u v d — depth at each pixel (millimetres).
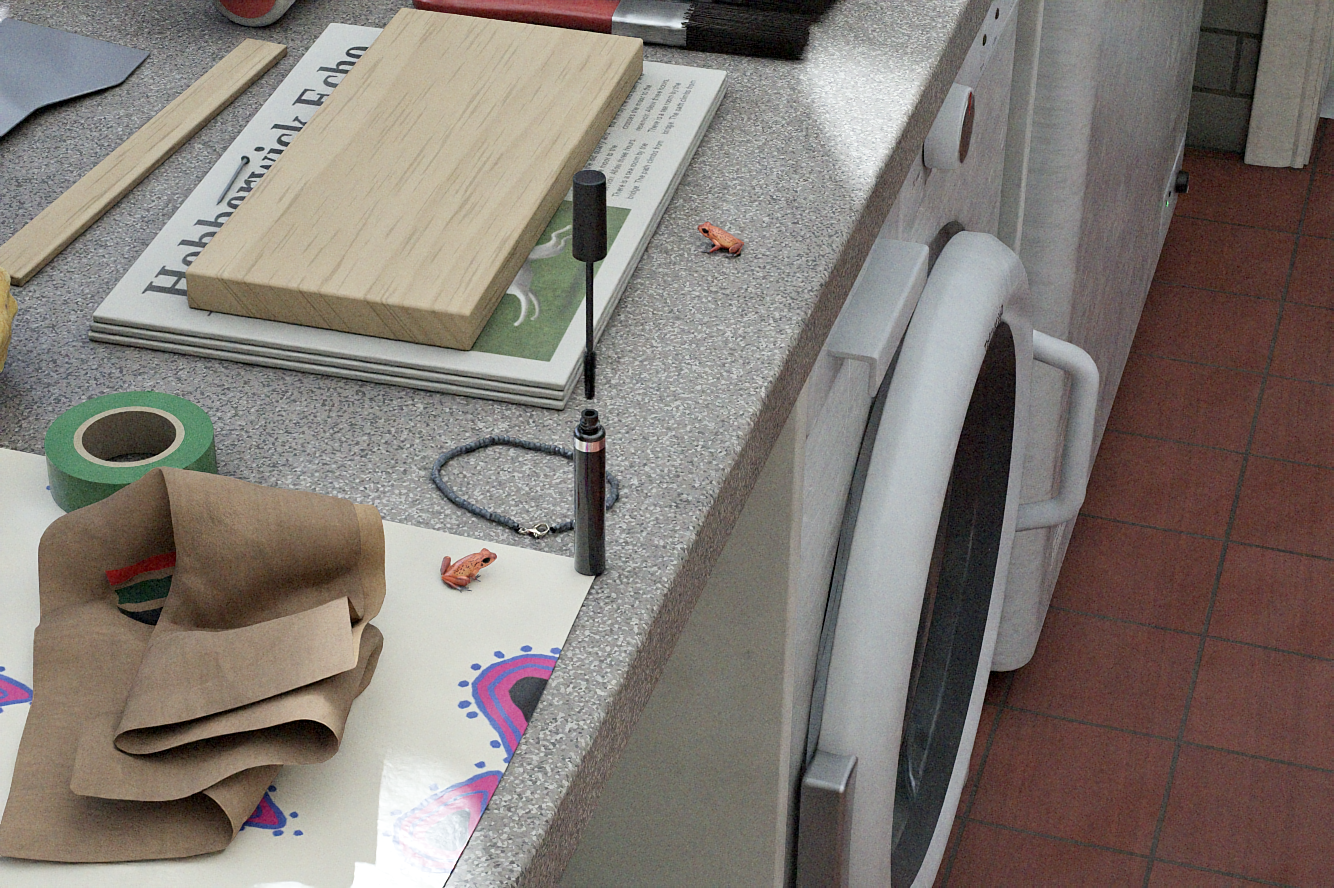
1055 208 2102
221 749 886
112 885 861
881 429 1577
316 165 1191
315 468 1054
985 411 1892
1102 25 2038
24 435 1069
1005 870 2209
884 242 1494
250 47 1342
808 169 1258
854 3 1406
